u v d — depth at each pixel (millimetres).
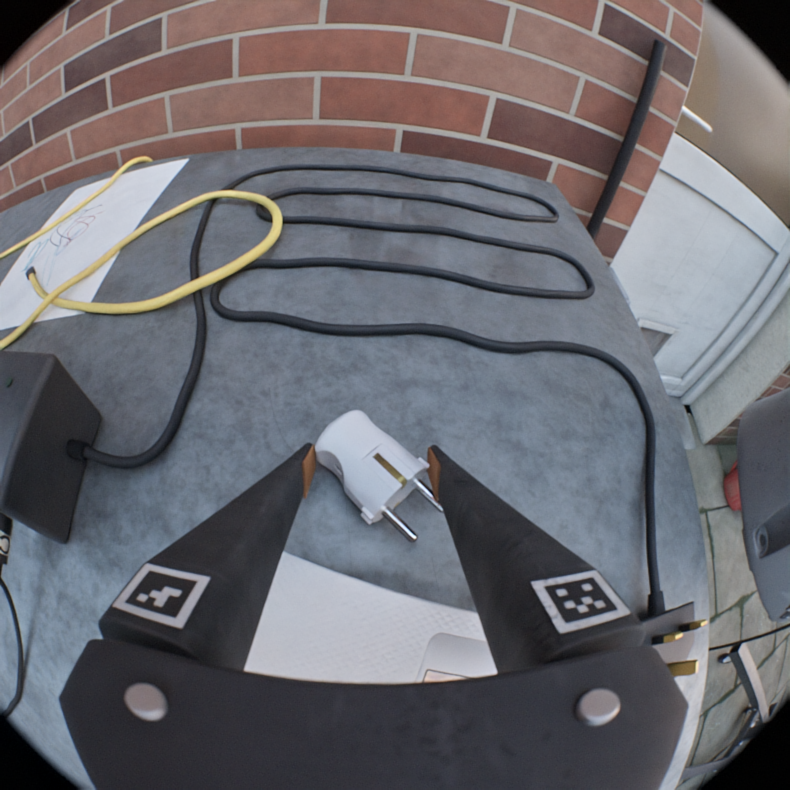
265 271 259
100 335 213
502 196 372
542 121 387
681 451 210
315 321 228
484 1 244
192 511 162
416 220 317
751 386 925
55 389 133
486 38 294
